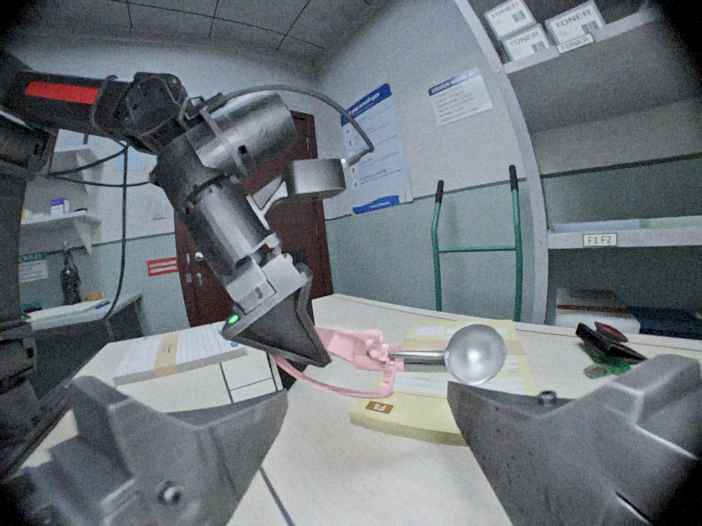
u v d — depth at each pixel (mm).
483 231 830
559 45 180
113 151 736
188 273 1071
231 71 1129
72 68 444
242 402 66
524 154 328
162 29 708
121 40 579
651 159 235
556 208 554
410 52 859
